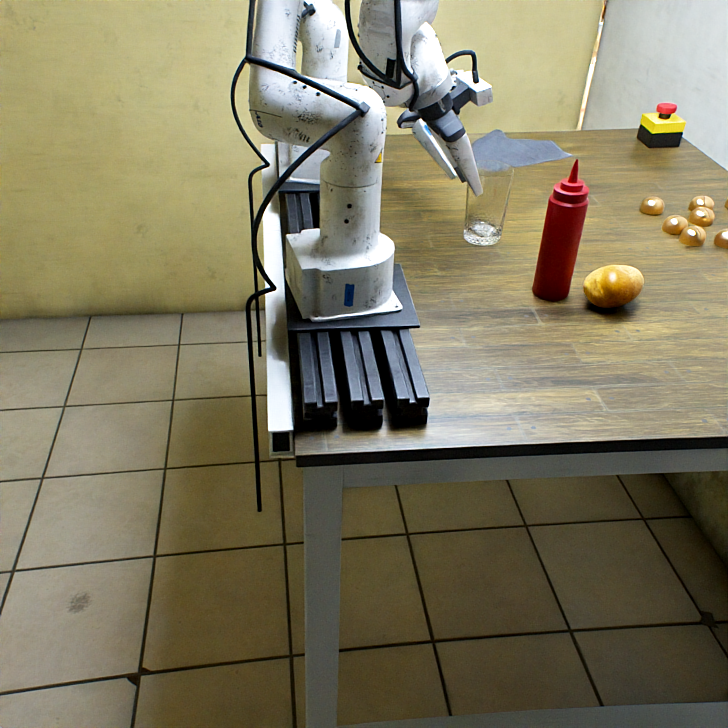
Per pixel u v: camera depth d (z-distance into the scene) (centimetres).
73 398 234.8
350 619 173.5
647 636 173.4
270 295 120.6
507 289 123.7
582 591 182.2
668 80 204.9
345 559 187.0
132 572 182.7
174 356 254.2
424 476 95.6
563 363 107.2
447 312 117.4
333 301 104.4
